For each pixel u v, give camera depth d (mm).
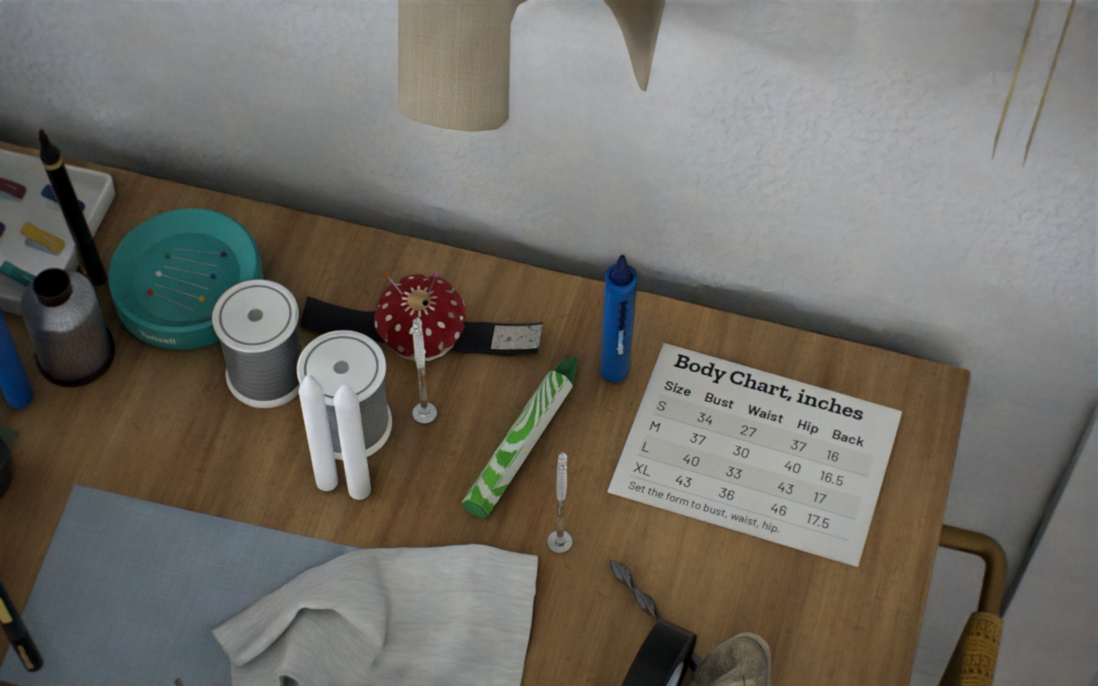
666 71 1041
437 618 1032
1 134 1278
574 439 1108
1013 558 1351
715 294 1195
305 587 1022
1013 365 1165
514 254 1222
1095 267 1067
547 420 1104
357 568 1038
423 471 1096
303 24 1095
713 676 994
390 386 1128
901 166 1047
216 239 1172
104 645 1031
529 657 1030
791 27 985
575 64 1057
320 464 1062
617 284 1051
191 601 1047
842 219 1100
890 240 1102
